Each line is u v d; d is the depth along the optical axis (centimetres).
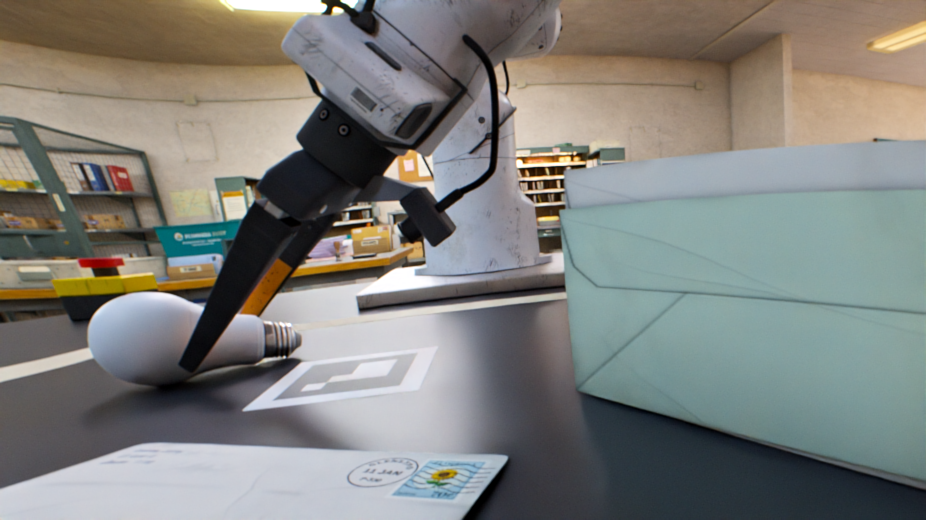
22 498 15.5
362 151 27.8
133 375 26.8
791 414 17.8
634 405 23.1
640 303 21.3
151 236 552.9
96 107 509.7
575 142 686.5
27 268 219.5
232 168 562.0
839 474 16.9
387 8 24.4
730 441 19.8
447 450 19.7
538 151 637.1
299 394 26.7
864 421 16.0
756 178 16.8
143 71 512.6
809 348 16.7
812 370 16.9
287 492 15.7
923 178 13.3
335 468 17.6
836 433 16.8
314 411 24.1
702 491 16.4
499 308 49.0
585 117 680.9
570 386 26.6
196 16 415.9
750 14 517.6
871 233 14.4
